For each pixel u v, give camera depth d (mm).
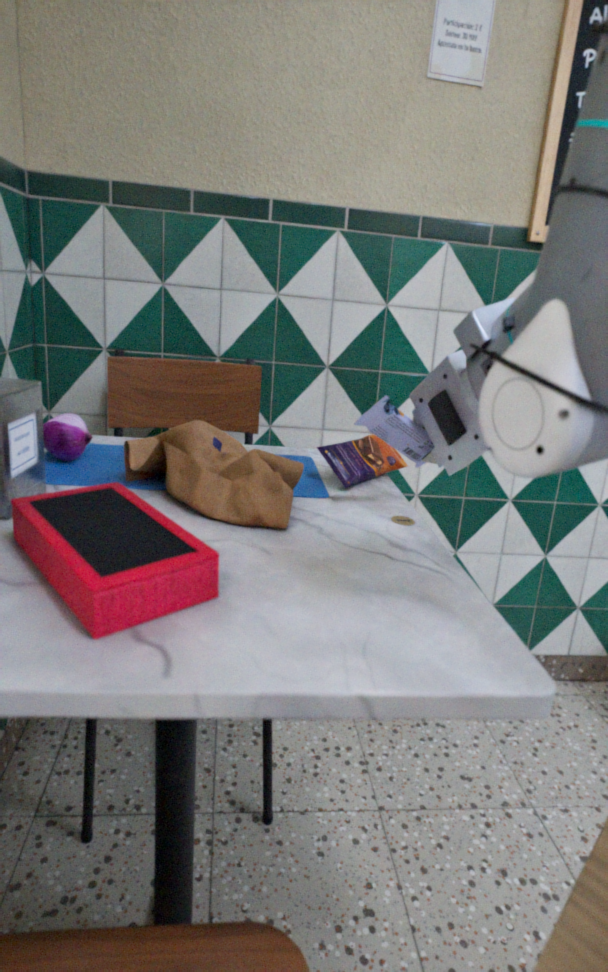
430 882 1172
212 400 1428
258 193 1393
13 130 1251
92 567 491
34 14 1255
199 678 433
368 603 563
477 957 1046
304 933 1057
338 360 1518
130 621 485
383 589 593
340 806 1328
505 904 1143
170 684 424
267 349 1492
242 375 1414
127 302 1427
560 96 1383
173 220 1389
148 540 552
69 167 1337
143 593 487
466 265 1488
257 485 709
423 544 713
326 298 1474
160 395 1401
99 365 1459
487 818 1332
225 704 425
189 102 1328
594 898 461
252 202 1397
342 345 1509
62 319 1422
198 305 1446
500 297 1519
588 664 1857
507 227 1474
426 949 1050
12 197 1257
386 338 1516
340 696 433
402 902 1128
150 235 1393
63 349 1440
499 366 492
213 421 1442
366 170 1405
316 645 488
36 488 738
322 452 903
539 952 1065
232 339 1477
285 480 786
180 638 480
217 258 1422
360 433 1577
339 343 1507
